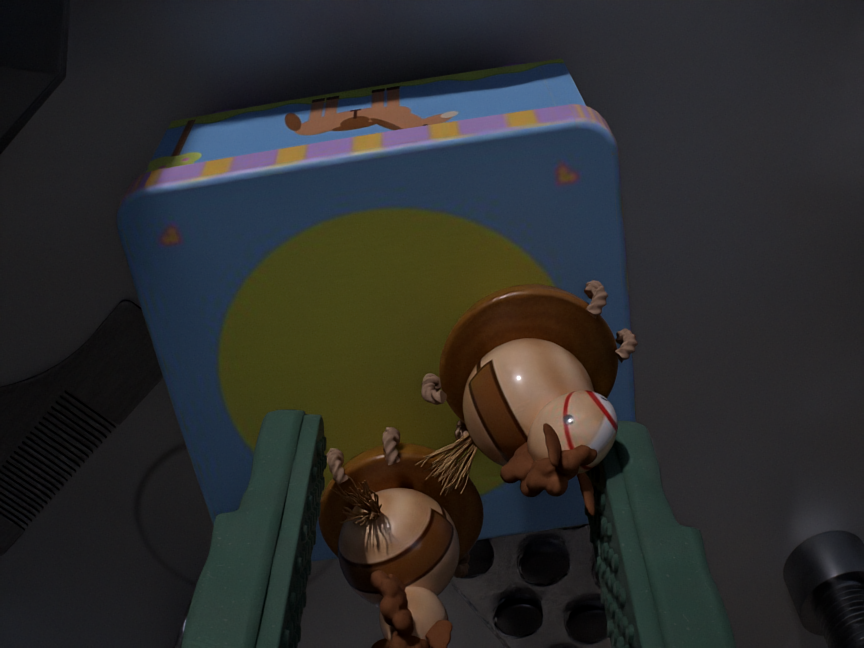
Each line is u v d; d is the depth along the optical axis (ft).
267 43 0.845
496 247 0.702
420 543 0.682
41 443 1.025
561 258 0.708
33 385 0.991
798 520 1.114
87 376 0.988
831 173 0.917
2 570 1.113
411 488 0.734
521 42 0.852
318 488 0.637
